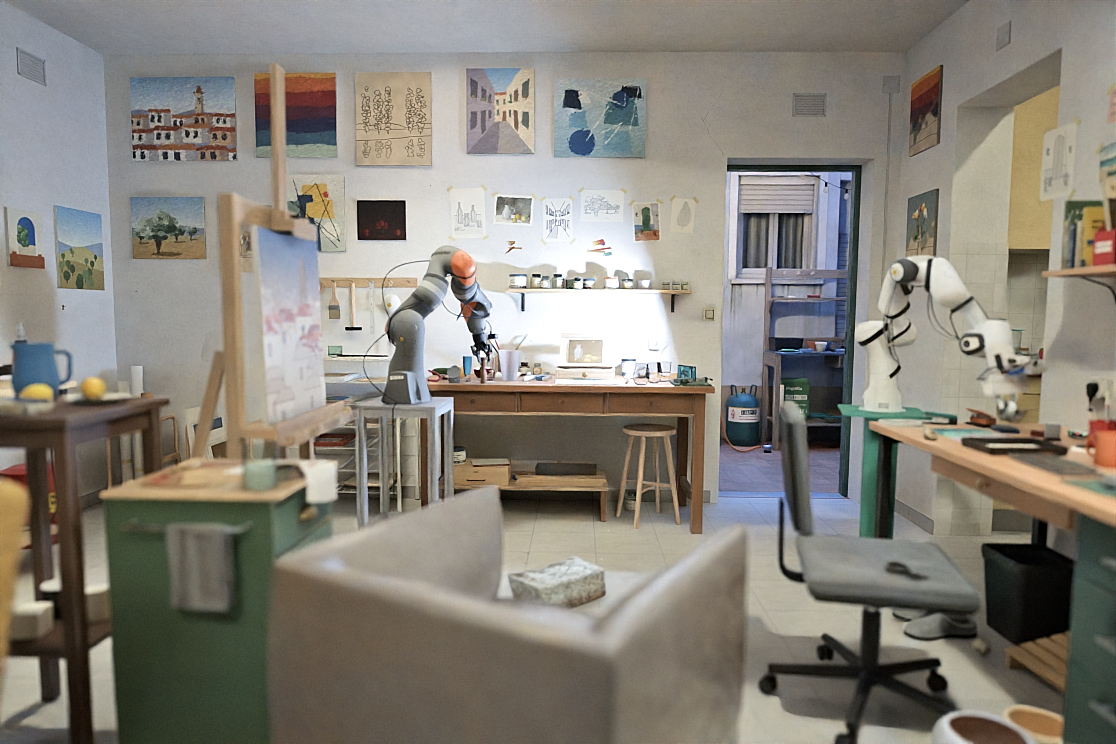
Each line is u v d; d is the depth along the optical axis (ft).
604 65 14.039
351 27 12.893
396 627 3.722
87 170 13.901
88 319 13.985
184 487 5.726
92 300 14.095
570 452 14.735
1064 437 8.270
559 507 14.302
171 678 5.683
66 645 5.720
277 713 4.253
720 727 4.568
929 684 7.354
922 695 6.599
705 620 4.164
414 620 3.664
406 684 3.690
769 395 22.038
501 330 14.556
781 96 13.992
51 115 12.923
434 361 14.652
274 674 4.241
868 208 14.324
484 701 3.438
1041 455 6.856
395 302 14.406
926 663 7.272
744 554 4.916
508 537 12.350
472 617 3.499
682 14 12.241
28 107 12.375
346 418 8.617
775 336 21.878
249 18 12.508
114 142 14.450
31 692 7.162
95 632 6.224
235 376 7.045
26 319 12.398
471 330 12.783
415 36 13.301
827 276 21.397
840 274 21.381
